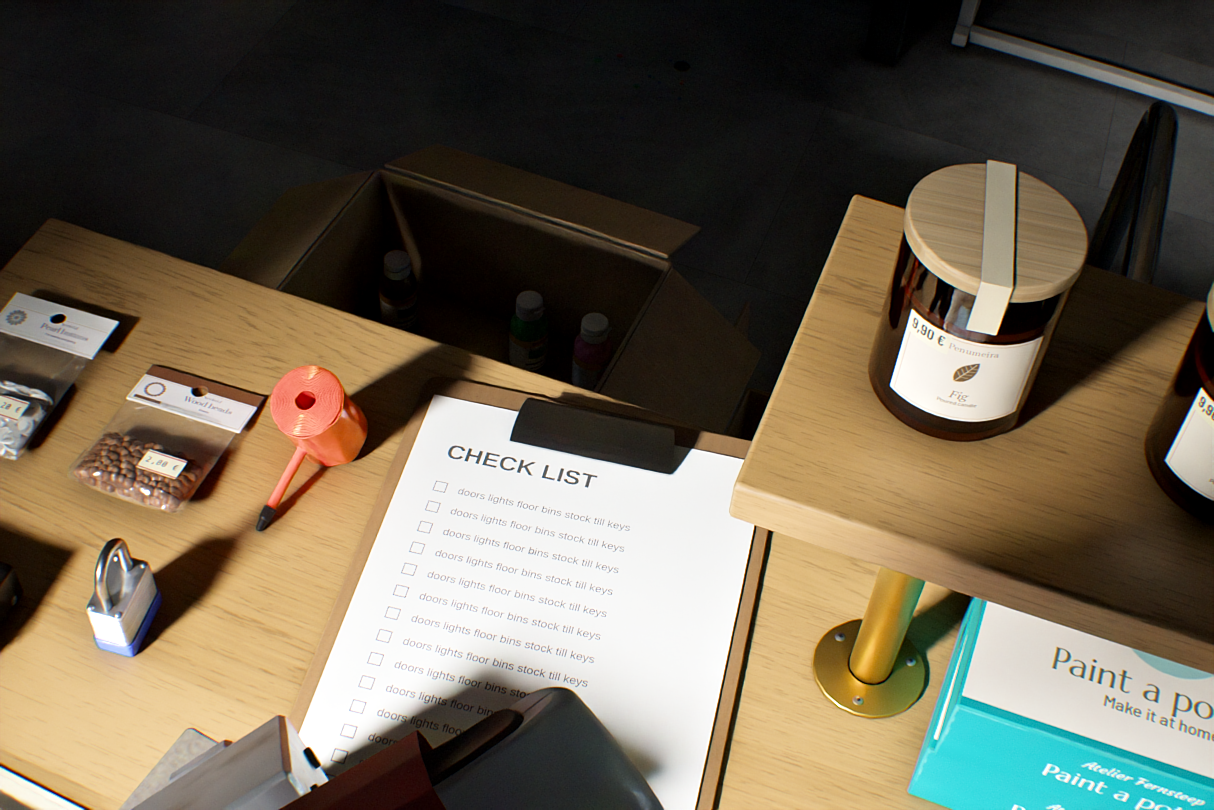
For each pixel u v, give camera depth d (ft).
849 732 2.684
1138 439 2.125
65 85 7.970
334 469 3.004
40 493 2.915
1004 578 1.961
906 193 7.770
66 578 2.789
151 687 2.650
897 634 2.621
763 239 7.460
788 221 7.561
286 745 1.164
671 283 4.481
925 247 1.900
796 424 2.103
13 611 2.731
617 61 8.360
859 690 2.726
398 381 3.168
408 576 2.830
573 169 7.720
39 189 7.402
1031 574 1.956
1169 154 3.555
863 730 2.688
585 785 0.946
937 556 1.978
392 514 2.922
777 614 2.843
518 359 4.728
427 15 8.552
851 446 2.082
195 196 7.425
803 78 8.370
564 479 3.006
